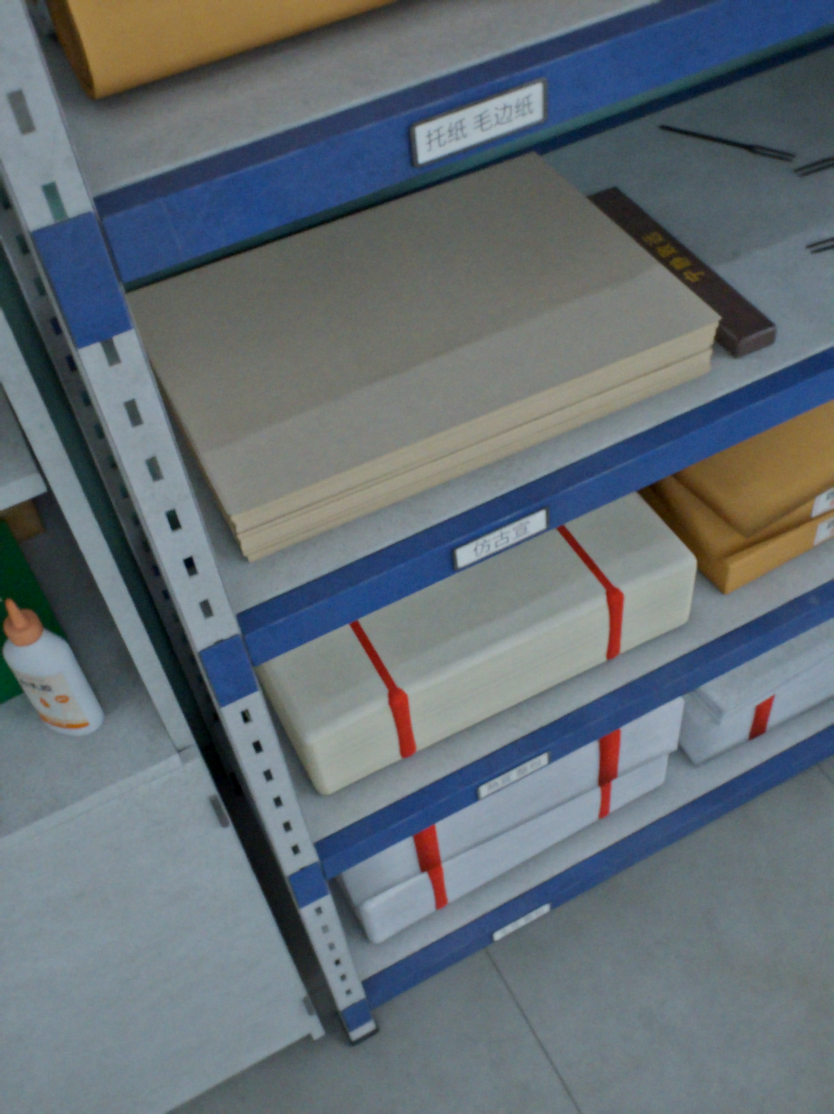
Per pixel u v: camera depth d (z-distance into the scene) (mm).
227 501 922
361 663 1227
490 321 1038
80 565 1152
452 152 699
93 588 1131
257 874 1785
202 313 1086
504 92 688
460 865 1520
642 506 1334
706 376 1055
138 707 1033
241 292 1102
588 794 1569
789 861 1719
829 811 1765
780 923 1660
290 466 941
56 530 1187
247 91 698
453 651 1226
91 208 620
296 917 1734
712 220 1210
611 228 1113
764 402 1033
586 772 1505
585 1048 1574
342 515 971
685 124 1336
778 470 1290
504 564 1297
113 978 1201
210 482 977
